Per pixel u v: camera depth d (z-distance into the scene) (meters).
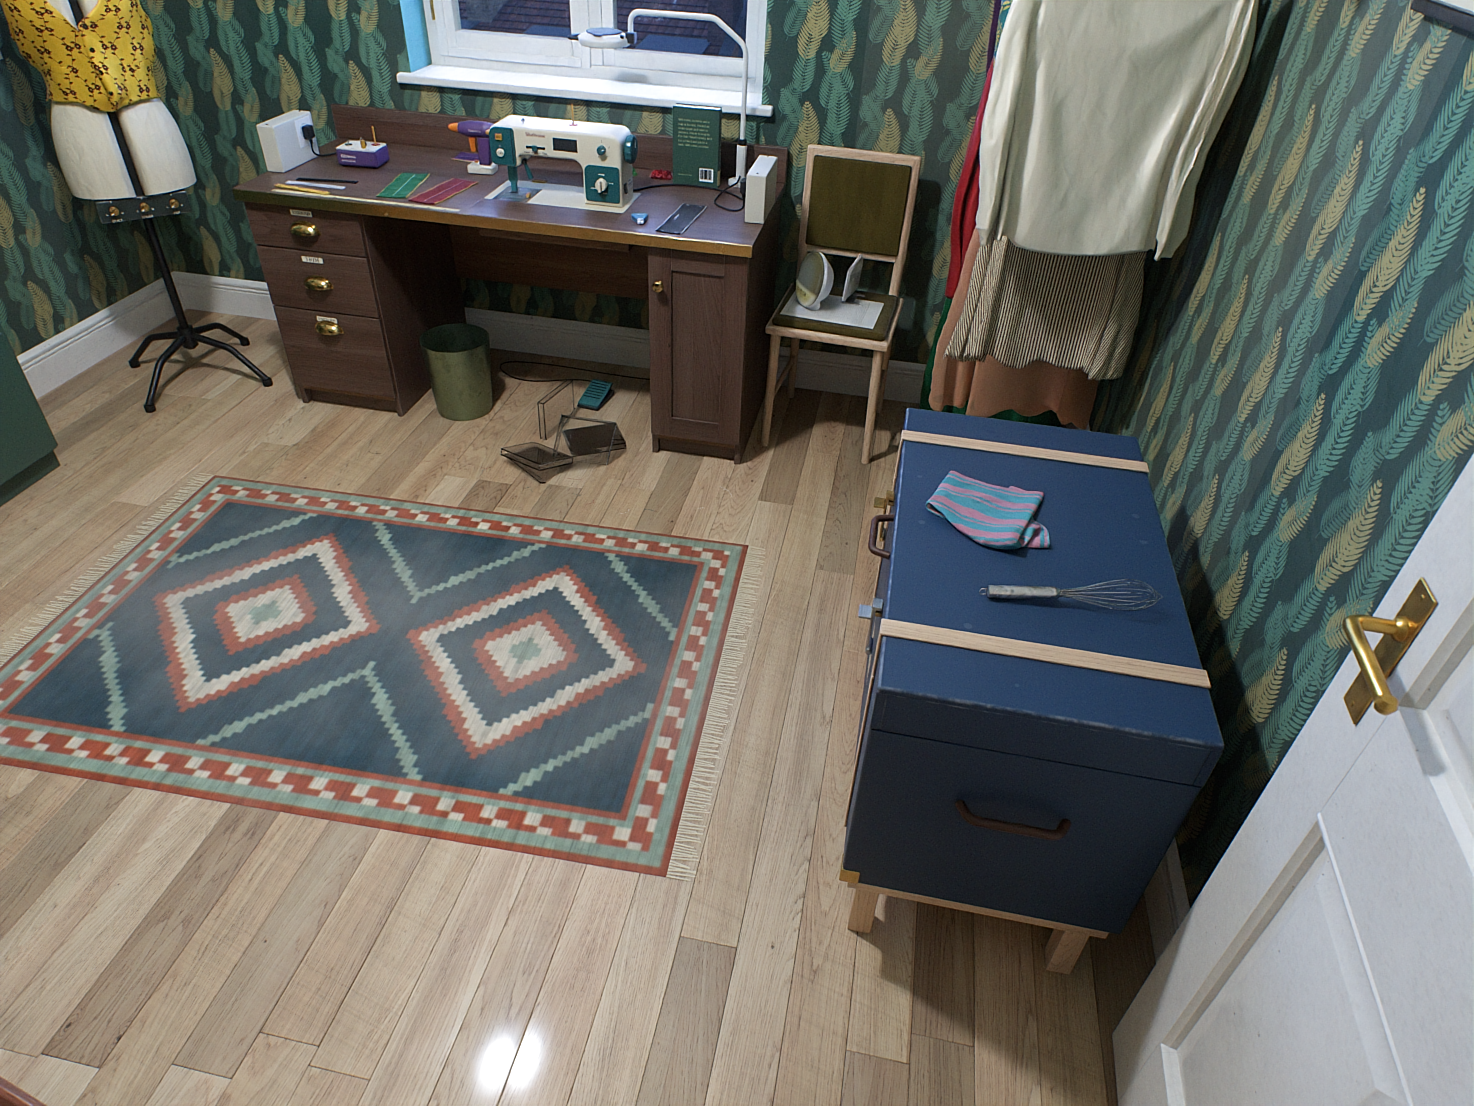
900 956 1.755
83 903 1.772
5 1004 1.619
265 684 2.225
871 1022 1.655
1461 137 1.212
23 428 2.737
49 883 1.802
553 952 1.734
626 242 2.657
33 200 3.132
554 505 2.861
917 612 1.483
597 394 3.352
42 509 2.741
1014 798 1.435
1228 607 1.724
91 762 2.025
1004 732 1.354
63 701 2.158
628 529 2.777
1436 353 1.194
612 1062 1.584
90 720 2.117
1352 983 0.961
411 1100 1.525
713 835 1.948
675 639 2.405
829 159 2.919
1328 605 1.366
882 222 2.977
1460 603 0.881
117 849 1.866
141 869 1.834
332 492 2.859
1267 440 1.666
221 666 2.266
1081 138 2.044
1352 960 0.974
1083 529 1.681
